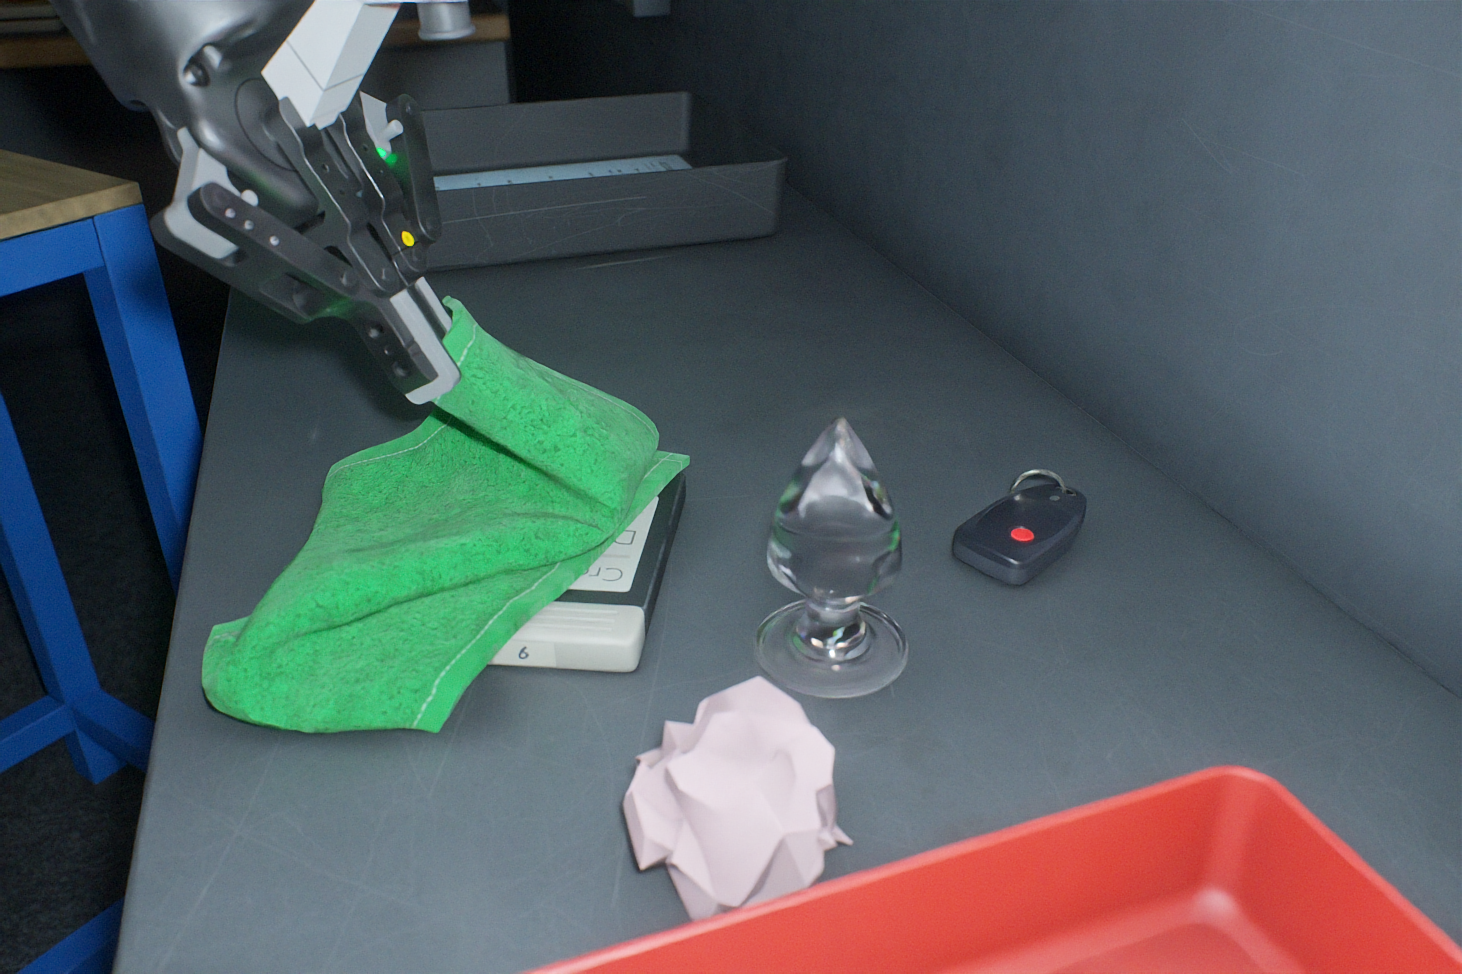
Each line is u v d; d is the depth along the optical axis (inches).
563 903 12.89
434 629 16.02
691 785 12.05
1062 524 18.67
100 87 89.74
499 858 13.45
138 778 56.31
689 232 32.18
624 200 31.16
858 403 23.75
